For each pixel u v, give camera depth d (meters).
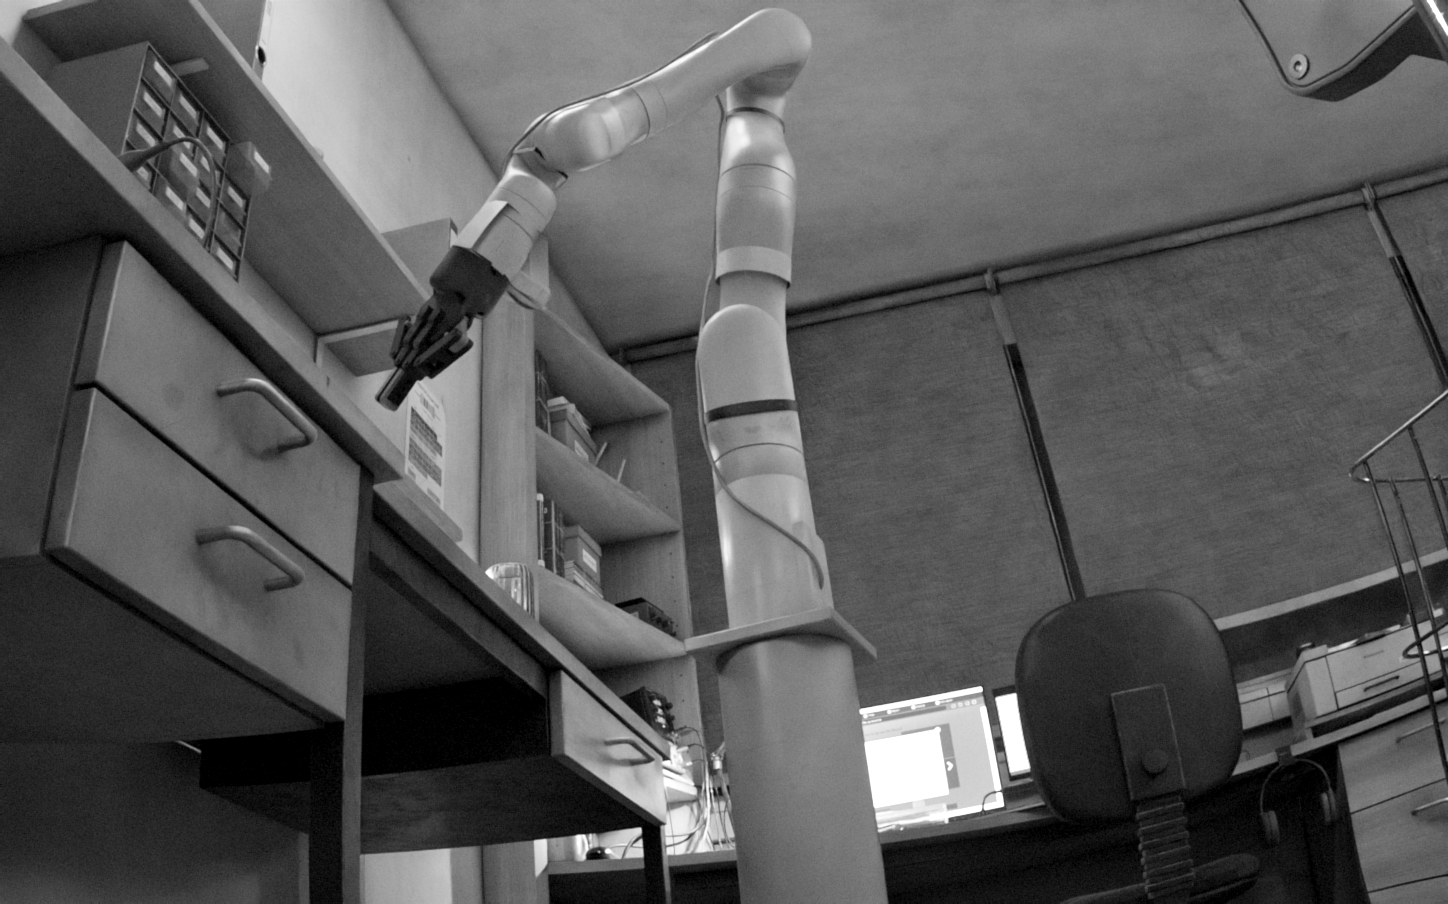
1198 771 2.293
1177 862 2.164
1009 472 3.993
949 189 4.085
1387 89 3.903
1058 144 3.962
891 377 4.289
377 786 1.667
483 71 3.529
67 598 0.808
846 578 3.919
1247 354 4.023
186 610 0.858
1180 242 4.289
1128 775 2.280
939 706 3.284
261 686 0.954
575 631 3.306
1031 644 2.513
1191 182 4.160
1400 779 2.486
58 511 0.775
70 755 1.521
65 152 0.846
